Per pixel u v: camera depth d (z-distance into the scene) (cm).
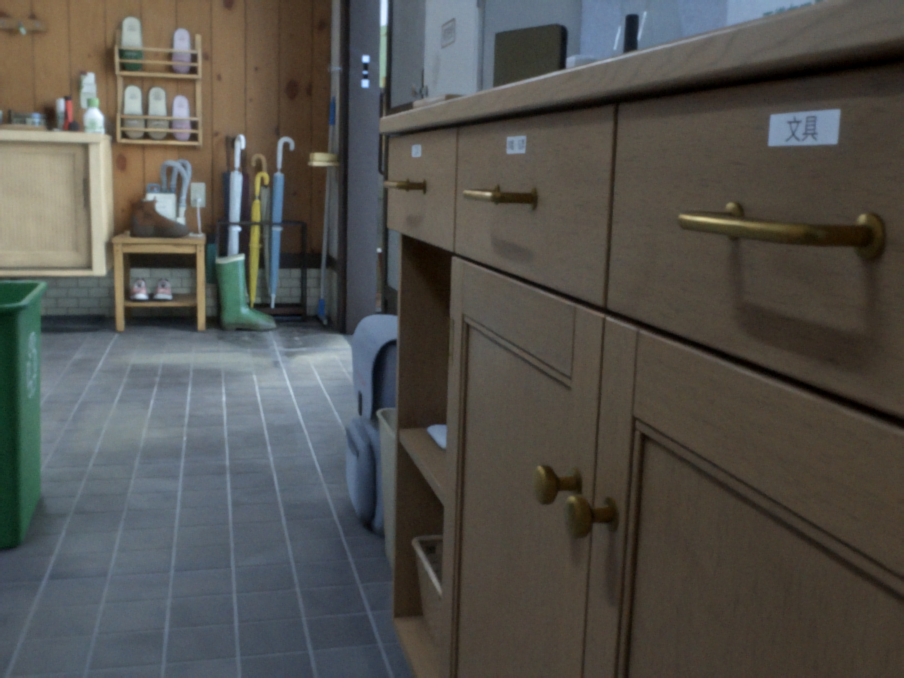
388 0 332.6
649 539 56.5
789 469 41.5
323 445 263.2
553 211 70.0
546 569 74.3
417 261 137.6
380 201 550.7
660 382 53.5
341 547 192.8
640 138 55.6
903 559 34.5
